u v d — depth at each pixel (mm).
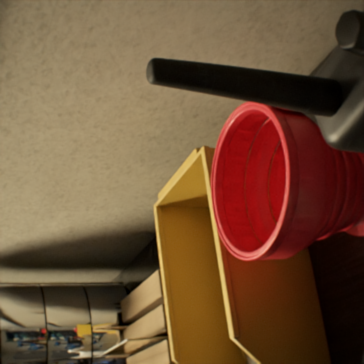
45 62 331
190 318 422
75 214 573
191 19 315
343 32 156
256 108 281
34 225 586
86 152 449
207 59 355
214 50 347
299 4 314
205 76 157
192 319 422
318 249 361
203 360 411
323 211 264
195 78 156
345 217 284
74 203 545
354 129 173
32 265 723
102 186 517
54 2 284
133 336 623
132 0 293
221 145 318
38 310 645
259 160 333
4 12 283
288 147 252
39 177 479
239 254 291
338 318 335
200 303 431
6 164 447
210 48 344
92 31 312
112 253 719
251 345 320
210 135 454
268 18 323
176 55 346
